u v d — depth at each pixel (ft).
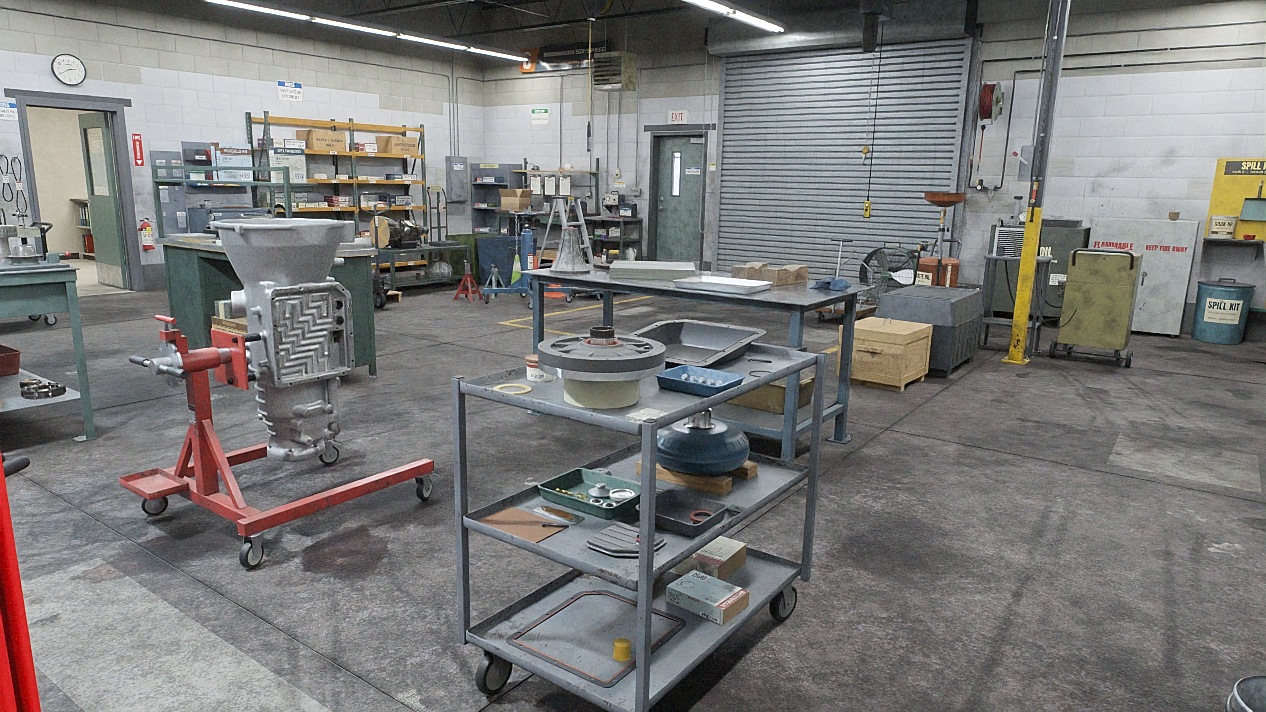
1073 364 21.549
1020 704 7.267
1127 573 9.807
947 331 19.271
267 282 10.088
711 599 7.557
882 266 30.886
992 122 27.915
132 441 13.816
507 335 23.869
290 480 12.210
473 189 43.908
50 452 13.194
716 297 13.074
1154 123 26.336
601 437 14.572
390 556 9.838
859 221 32.481
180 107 31.304
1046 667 7.839
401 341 22.673
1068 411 16.949
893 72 30.732
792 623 8.529
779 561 8.632
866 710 7.138
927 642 8.226
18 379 14.705
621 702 6.295
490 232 43.540
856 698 7.303
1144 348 23.968
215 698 7.109
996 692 7.433
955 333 19.368
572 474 7.848
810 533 8.275
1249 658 8.065
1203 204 25.923
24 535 10.191
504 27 42.011
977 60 29.118
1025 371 20.596
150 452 13.295
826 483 12.558
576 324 25.934
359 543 10.168
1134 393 18.584
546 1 40.127
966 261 30.459
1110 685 7.575
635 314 28.119
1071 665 7.881
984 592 9.271
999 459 13.845
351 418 15.390
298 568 9.489
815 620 8.597
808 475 8.179
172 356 9.474
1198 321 25.372
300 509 9.848
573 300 31.094
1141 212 26.943
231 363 10.103
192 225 32.039
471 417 15.620
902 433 15.190
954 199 25.461
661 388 6.862
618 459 8.585
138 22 29.692
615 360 5.934
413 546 10.117
